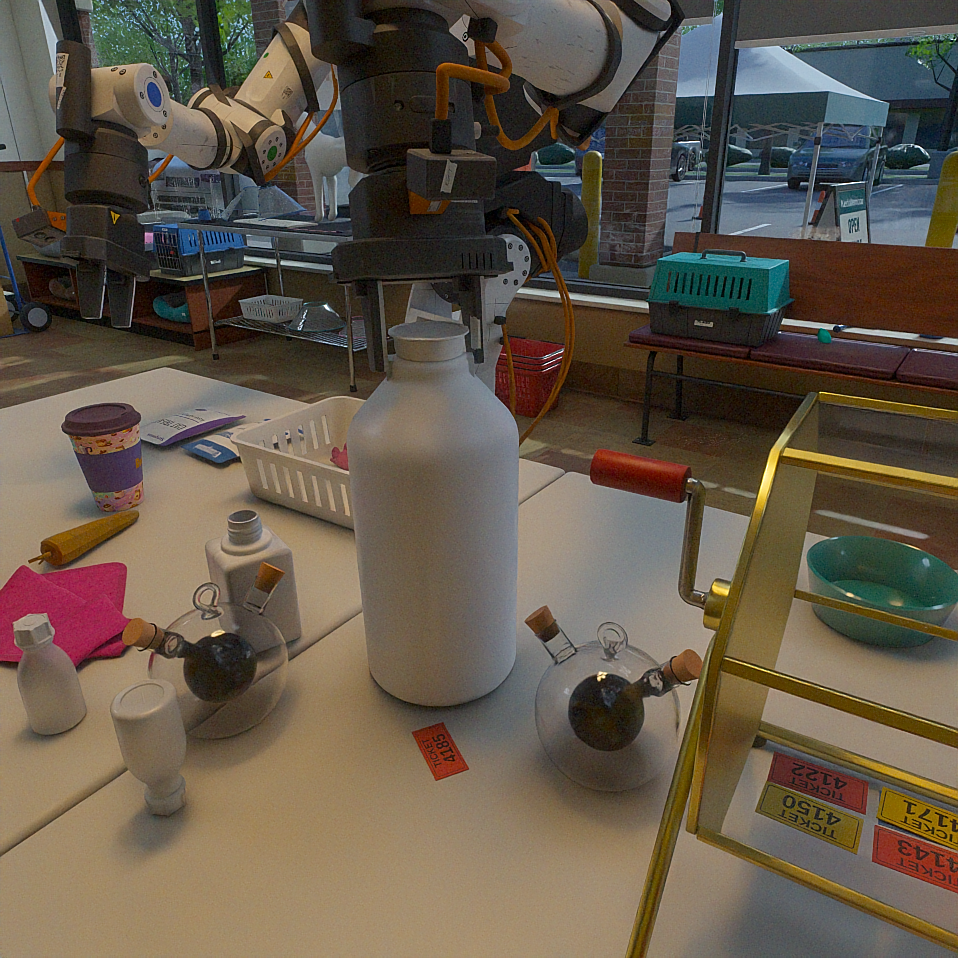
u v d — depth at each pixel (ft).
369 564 1.791
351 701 1.937
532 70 1.929
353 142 1.583
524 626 2.231
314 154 12.491
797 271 9.454
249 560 2.005
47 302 17.635
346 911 1.407
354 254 1.583
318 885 1.457
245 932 1.371
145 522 2.861
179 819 1.601
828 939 1.352
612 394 11.999
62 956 1.332
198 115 3.308
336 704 1.927
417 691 1.872
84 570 2.533
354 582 2.461
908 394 9.559
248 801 1.644
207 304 13.823
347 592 2.406
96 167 2.745
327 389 12.464
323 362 14.000
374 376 13.139
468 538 1.706
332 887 1.453
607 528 2.793
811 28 9.119
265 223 12.583
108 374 13.362
